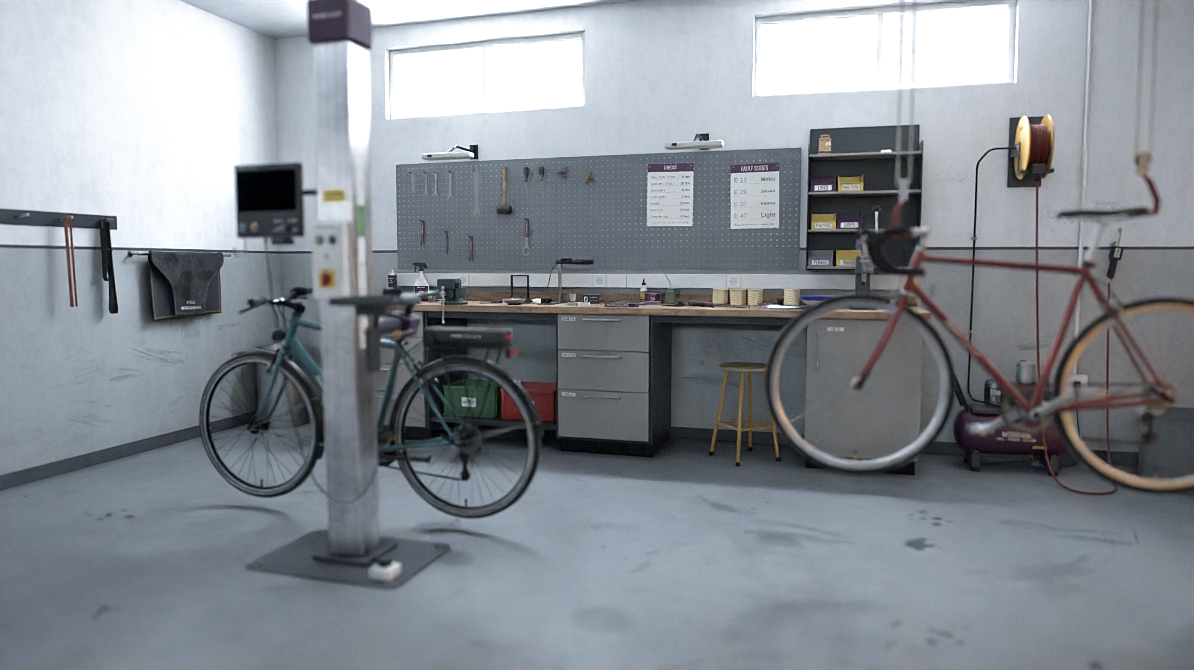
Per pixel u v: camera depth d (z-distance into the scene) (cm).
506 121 527.7
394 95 555.6
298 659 222.0
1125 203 427.8
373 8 508.0
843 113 466.3
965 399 428.7
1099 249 433.4
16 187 391.0
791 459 456.5
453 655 225.2
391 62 554.0
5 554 300.2
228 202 535.2
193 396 509.3
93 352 436.9
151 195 472.7
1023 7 433.9
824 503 371.0
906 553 305.3
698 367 504.6
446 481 409.7
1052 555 301.5
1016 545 312.9
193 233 505.8
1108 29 422.8
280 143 580.3
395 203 557.0
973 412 428.3
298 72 570.8
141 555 301.4
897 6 457.1
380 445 346.5
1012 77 443.0
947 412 276.4
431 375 333.9
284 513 355.0
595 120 510.1
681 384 508.7
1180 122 416.8
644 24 495.6
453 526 338.4
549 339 532.2
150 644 229.6
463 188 539.2
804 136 473.8
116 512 354.3
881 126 459.2
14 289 391.6
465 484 404.1
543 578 281.8
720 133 488.0
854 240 469.0
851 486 399.7
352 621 246.6
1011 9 440.0
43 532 326.1
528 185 525.4
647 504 370.2
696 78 489.3
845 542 318.0
